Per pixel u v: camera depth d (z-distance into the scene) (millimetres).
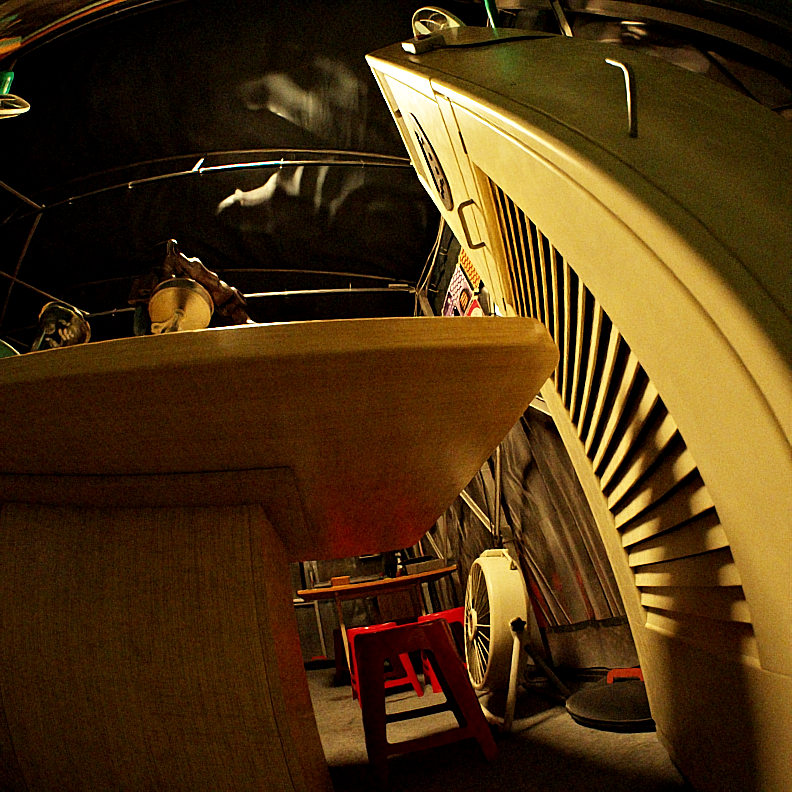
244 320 899
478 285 1960
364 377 342
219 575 430
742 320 119
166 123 1530
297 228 2280
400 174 2077
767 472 119
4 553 319
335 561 5431
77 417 287
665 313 190
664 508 296
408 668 1561
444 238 2357
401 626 972
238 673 352
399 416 413
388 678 2132
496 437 521
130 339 278
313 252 2482
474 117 364
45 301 2180
